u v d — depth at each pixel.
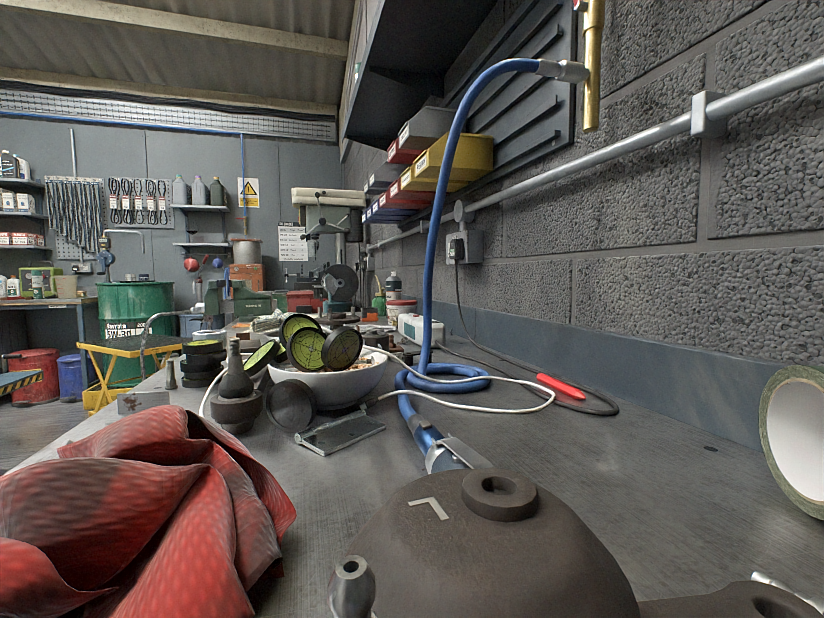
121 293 3.171
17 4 2.706
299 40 3.241
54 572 0.178
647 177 0.514
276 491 0.277
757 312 0.395
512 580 0.075
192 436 0.299
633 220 0.538
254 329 1.180
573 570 0.079
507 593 0.073
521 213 0.809
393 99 1.352
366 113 1.467
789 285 0.368
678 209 0.474
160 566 0.191
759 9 0.387
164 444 0.240
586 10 0.531
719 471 0.342
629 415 0.477
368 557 0.089
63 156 3.527
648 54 0.507
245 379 0.432
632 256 0.544
